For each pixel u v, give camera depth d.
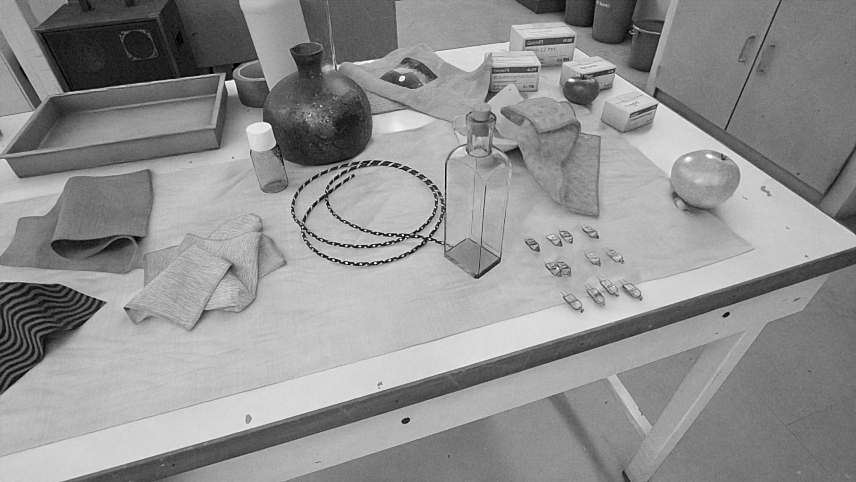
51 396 0.411
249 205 0.613
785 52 1.740
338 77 0.666
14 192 0.647
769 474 1.074
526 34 0.901
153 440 0.382
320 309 0.482
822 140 1.684
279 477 0.474
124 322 0.473
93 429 0.388
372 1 2.192
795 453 1.108
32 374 0.428
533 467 1.101
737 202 0.604
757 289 0.517
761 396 1.221
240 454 0.403
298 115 0.630
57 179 0.669
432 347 0.447
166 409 0.402
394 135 0.740
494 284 0.504
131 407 0.403
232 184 0.649
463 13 3.627
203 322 0.472
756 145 1.945
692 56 2.153
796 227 0.566
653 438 0.939
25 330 0.441
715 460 1.102
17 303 0.448
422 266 0.526
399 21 3.506
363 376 0.425
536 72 0.828
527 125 0.648
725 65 1.999
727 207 0.597
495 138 0.717
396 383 0.419
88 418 0.396
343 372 0.428
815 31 1.620
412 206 0.606
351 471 1.101
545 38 0.896
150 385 0.419
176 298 0.473
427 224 0.575
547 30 0.917
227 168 0.679
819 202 1.782
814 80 1.663
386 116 0.789
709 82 2.098
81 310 0.483
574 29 3.329
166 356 0.442
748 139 1.975
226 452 0.394
